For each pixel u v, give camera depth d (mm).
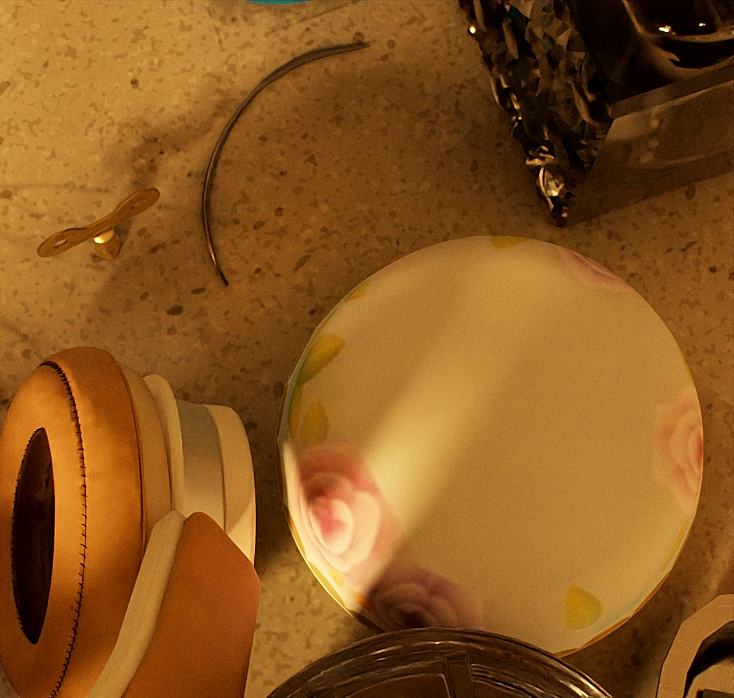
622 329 391
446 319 389
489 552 376
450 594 375
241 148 485
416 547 376
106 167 483
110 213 479
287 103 489
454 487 378
